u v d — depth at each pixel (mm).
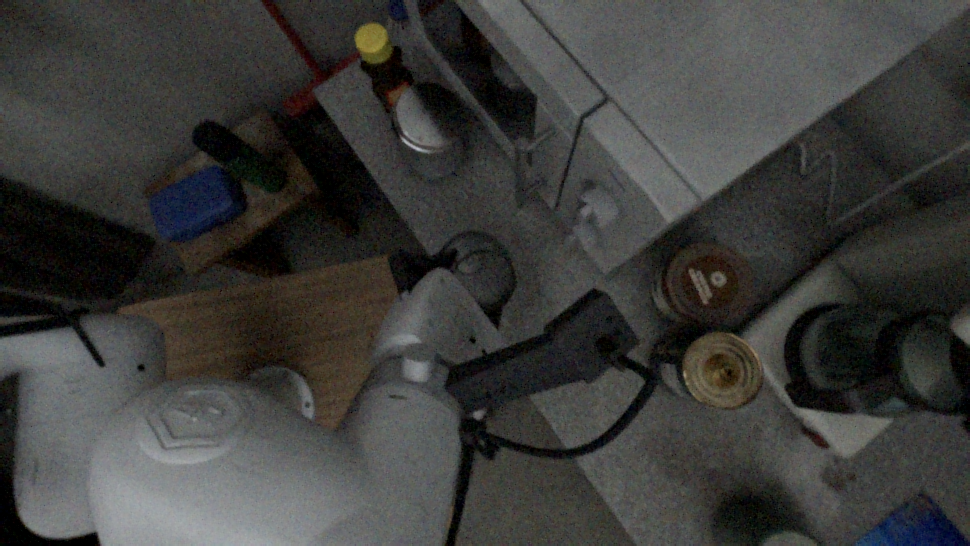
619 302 586
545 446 1413
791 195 597
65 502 309
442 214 626
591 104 353
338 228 1466
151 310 658
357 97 670
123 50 905
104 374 336
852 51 344
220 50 1032
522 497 1389
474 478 1409
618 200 388
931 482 521
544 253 605
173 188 1103
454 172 636
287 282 652
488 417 1320
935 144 544
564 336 215
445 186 633
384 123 659
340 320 635
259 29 1048
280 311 644
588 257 600
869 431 500
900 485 523
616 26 362
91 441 322
